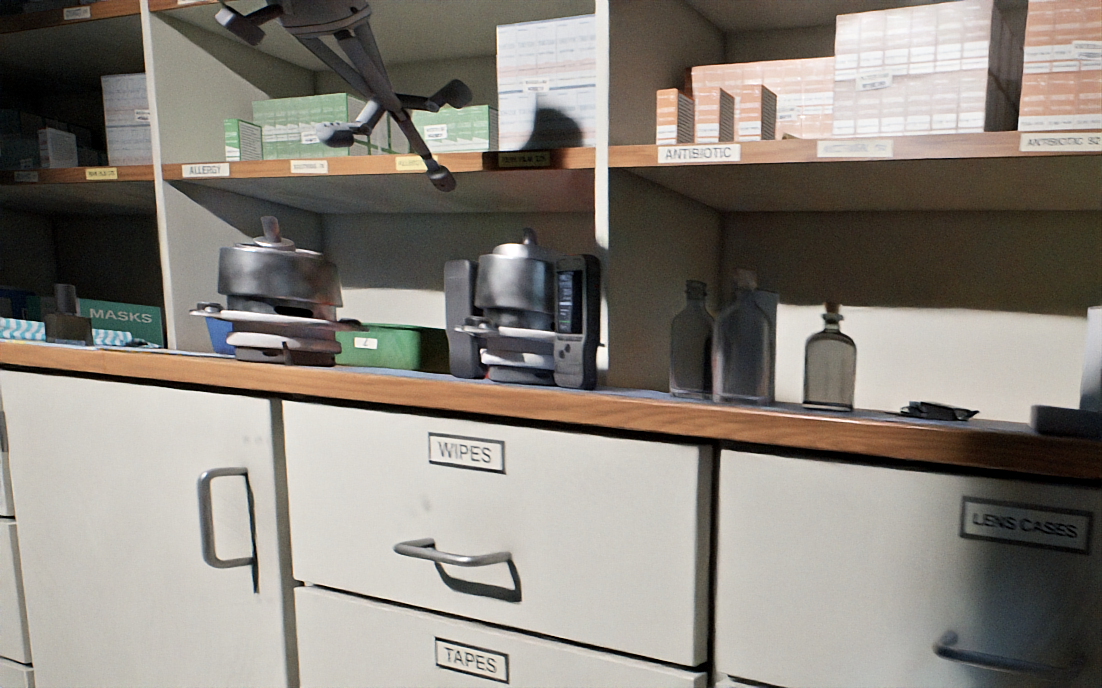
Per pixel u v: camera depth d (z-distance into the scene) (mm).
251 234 1163
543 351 690
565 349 648
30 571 864
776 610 542
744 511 541
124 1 1038
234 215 1140
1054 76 687
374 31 1045
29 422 827
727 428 524
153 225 1393
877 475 504
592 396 560
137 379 945
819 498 520
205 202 1106
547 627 616
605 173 817
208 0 984
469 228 1149
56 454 818
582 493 587
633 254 866
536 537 608
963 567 492
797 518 528
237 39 1109
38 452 829
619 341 861
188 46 1069
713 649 589
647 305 896
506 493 613
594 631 600
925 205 889
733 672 561
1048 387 892
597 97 809
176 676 795
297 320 770
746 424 519
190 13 1034
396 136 1130
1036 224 873
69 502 821
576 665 611
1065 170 719
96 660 841
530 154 846
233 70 1119
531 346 684
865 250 945
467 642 648
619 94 819
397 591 669
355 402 749
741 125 775
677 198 922
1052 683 482
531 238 718
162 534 773
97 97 1401
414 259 1193
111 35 1131
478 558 594
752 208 973
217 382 698
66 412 802
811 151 736
